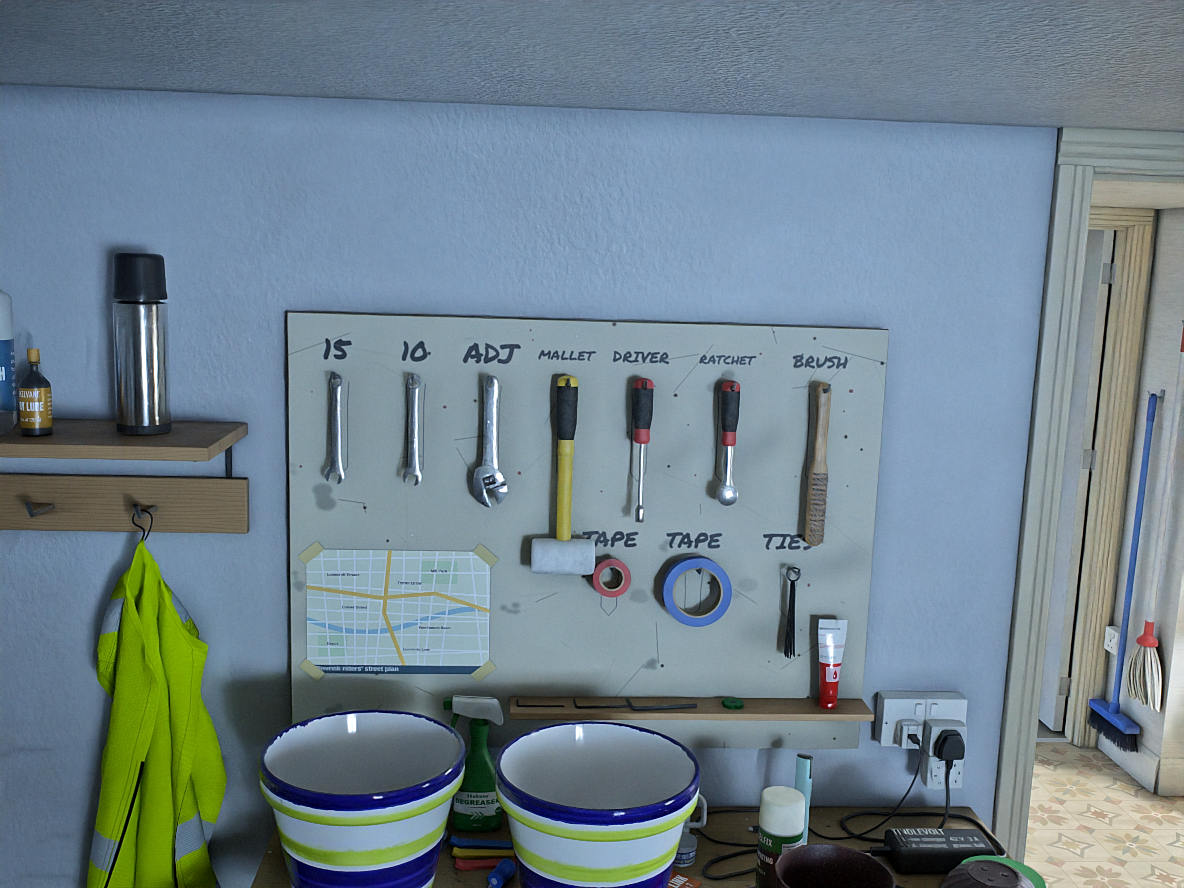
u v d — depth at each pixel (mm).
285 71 1503
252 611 1882
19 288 1775
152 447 1589
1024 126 1832
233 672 1897
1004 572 1954
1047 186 1850
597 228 1816
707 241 1830
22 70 1572
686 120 1797
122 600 1786
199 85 1665
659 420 1840
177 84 1662
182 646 1808
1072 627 4458
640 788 1652
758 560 1889
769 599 1902
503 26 1155
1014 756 1994
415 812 1466
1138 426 4198
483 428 1824
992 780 2016
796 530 1885
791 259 1843
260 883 1702
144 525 1829
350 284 1806
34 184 1751
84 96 1735
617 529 1865
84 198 1759
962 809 2005
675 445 1849
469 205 1798
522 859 1505
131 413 1661
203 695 1900
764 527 1881
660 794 1625
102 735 1900
